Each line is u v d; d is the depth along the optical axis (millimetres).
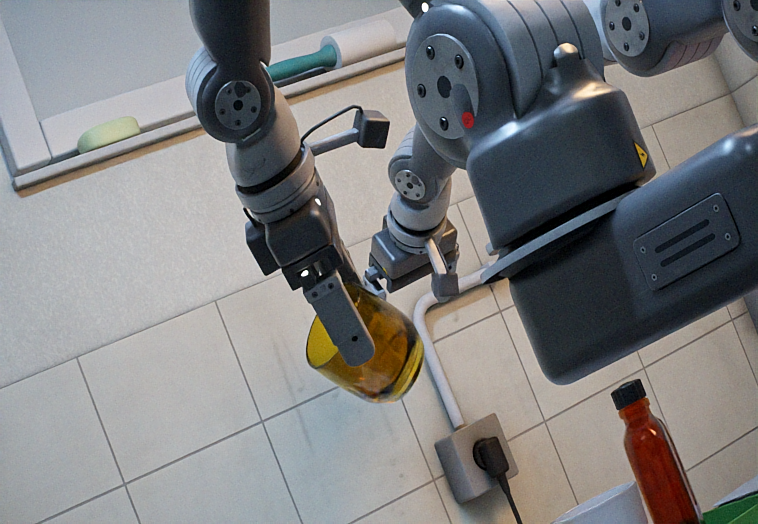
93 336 1850
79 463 1792
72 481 1782
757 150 849
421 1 979
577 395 2155
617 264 925
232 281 1959
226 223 1977
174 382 1877
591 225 937
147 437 1841
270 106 1220
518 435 2091
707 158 864
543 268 972
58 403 1800
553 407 2131
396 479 1985
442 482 2016
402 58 2169
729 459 2255
